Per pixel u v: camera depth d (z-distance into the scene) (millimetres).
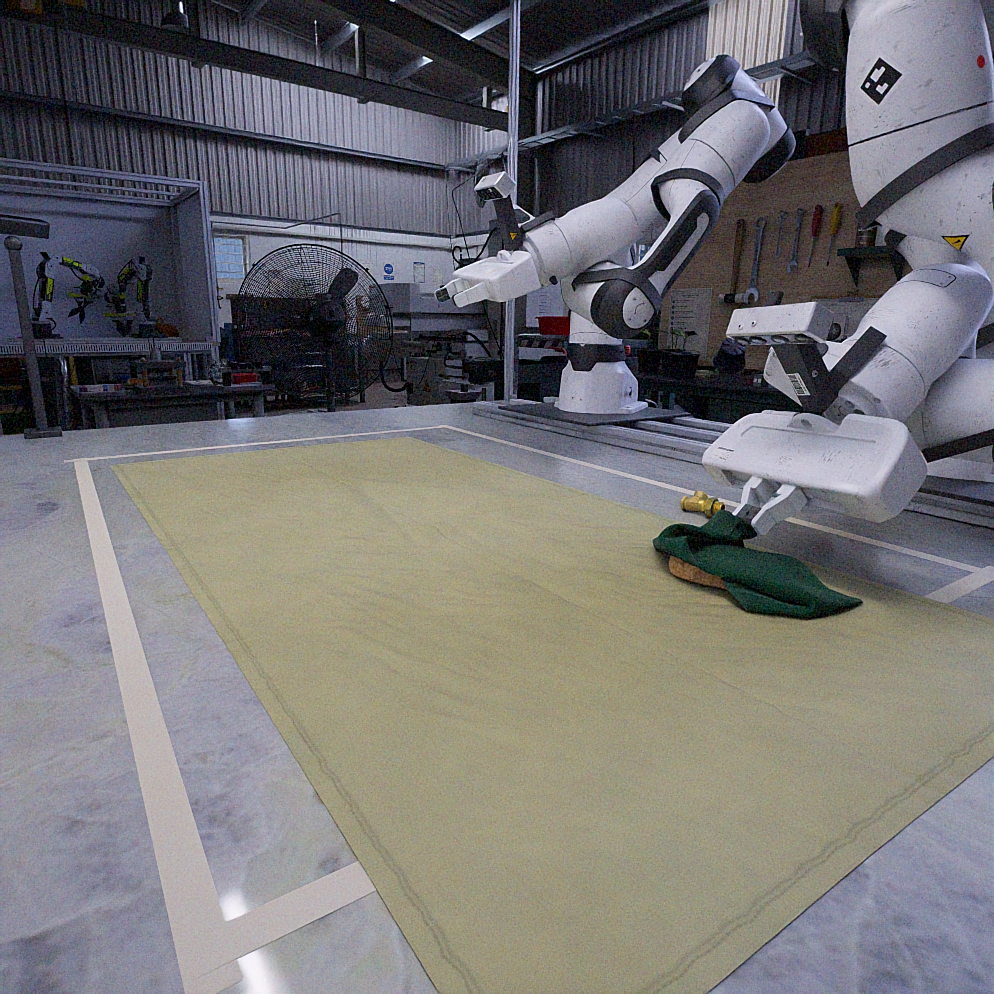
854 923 247
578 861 275
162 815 297
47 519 731
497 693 399
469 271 1011
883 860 277
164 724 365
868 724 371
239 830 290
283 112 9697
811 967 230
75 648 447
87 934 239
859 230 2258
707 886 263
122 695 392
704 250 2847
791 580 524
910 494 508
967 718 377
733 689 405
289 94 9710
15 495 827
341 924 245
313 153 10084
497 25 8329
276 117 9656
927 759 341
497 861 274
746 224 2676
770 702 392
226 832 289
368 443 1200
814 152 4441
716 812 303
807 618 505
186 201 4372
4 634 465
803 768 334
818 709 385
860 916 250
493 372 4154
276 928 243
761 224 2627
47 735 353
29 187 4110
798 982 225
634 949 236
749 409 2213
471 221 11451
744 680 416
